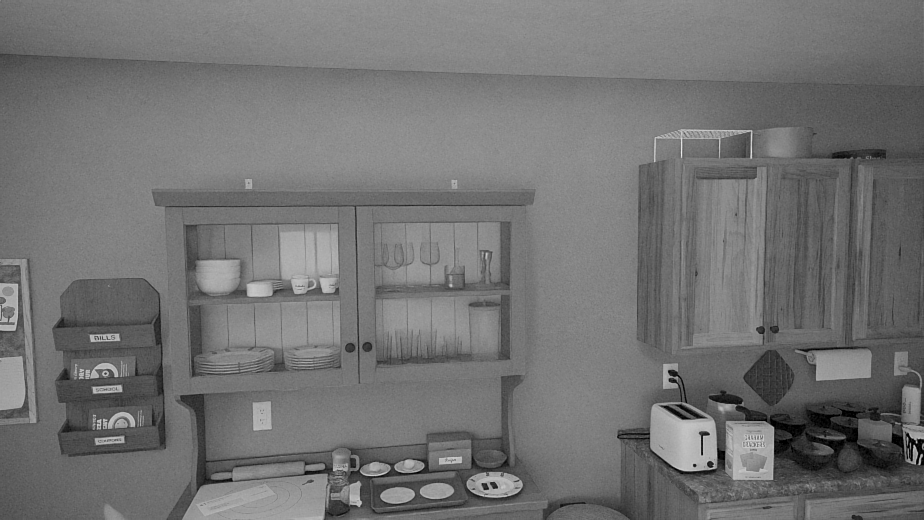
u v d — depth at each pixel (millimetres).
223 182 2280
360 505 2099
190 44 2009
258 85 2278
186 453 2325
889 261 2460
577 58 2218
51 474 2245
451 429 2508
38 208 2175
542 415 2577
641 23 1831
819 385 2811
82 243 2208
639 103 2557
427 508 2071
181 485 2330
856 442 2485
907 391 2682
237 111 2271
